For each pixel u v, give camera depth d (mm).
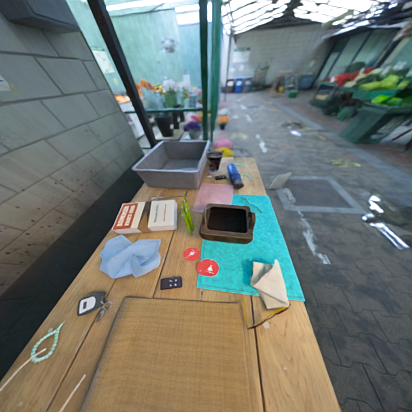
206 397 230
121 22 2853
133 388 240
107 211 1309
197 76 4010
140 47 3143
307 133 3054
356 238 1169
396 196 1504
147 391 237
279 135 3057
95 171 1147
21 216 725
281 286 318
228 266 384
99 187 1200
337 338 749
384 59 4971
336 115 3999
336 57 7049
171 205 515
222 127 3519
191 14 4543
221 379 242
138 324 300
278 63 8191
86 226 1103
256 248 418
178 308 320
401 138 2598
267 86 9184
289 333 283
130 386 242
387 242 1128
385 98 2165
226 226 443
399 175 1774
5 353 703
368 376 653
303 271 1002
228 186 651
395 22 4668
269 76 8737
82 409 222
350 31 5945
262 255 401
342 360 693
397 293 879
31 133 739
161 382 243
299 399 227
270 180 1842
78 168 1004
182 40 3428
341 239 1171
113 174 1349
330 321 800
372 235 1181
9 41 640
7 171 665
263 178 1884
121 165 1452
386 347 716
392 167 1913
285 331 286
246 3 4400
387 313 812
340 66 8046
